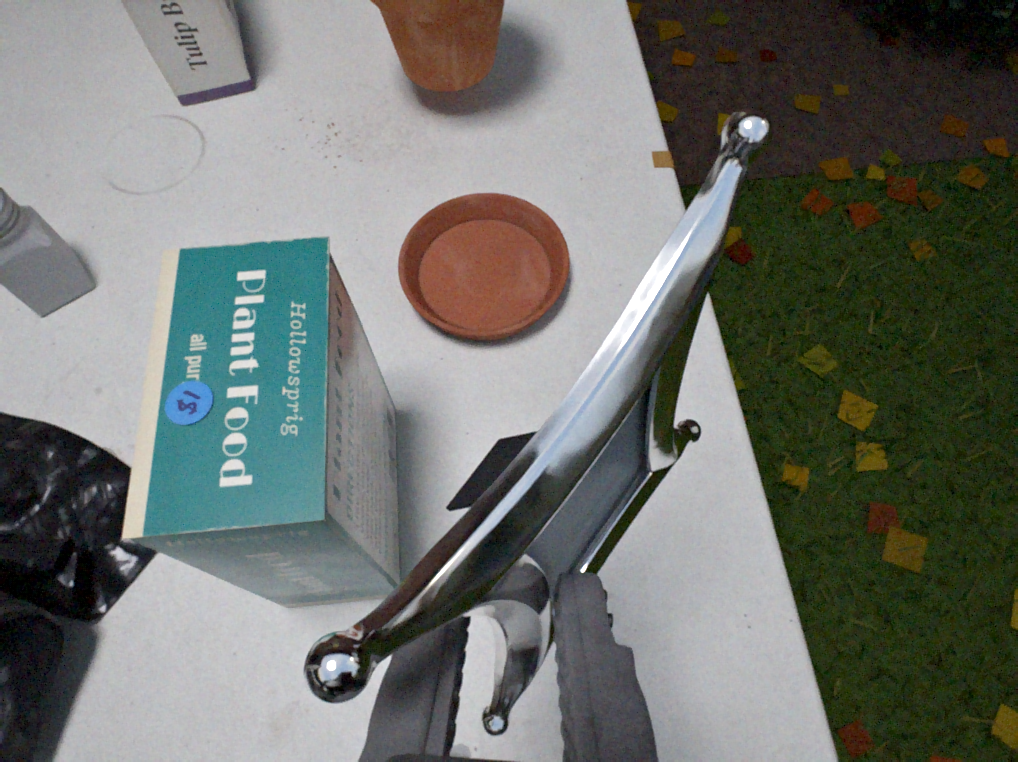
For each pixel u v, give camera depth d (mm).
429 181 582
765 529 455
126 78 638
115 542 447
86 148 602
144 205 575
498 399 497
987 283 1416
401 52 552
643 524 457
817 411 1256
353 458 324
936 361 1341
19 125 615
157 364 286
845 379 1327
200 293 300
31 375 508
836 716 1079
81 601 435
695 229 147
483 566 127
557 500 140
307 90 629
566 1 677
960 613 1143
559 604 172
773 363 1343
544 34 657
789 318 1385
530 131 605
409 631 113
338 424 300
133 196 579
